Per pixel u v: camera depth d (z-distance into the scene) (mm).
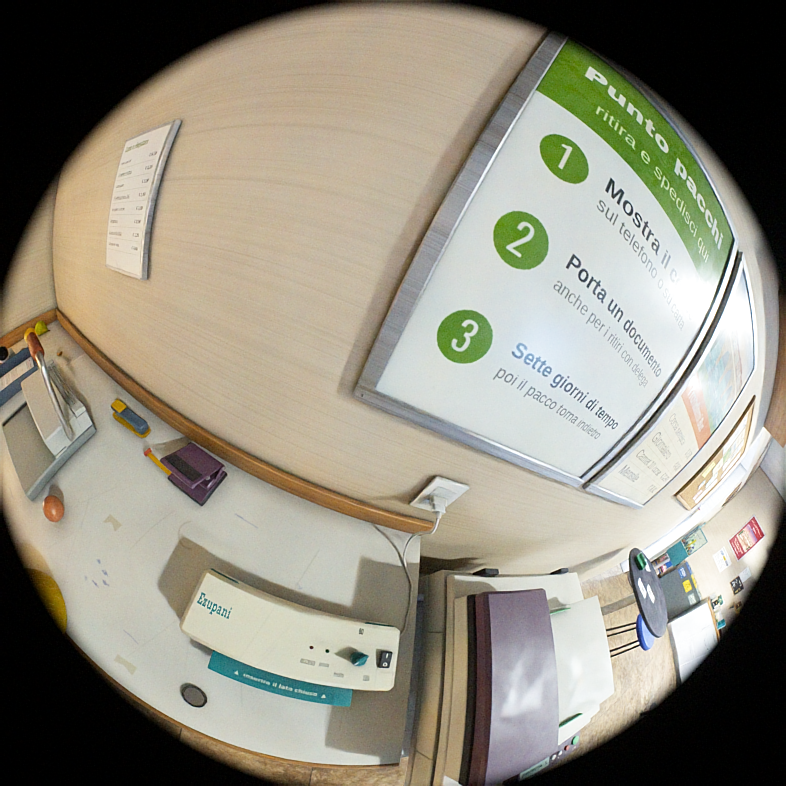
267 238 215
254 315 275
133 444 331
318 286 249
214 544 309
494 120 104
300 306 265
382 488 454
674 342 192
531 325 239
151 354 331
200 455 390
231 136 118
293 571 350
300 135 135
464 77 72
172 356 328
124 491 249
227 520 363
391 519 497
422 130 132
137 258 195
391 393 315
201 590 188
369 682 171
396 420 349
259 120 111
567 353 249
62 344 259
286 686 138
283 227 207
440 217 184
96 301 249
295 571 352
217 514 360
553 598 383
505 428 327
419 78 82
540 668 160
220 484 414
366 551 454
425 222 198
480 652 205
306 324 278
